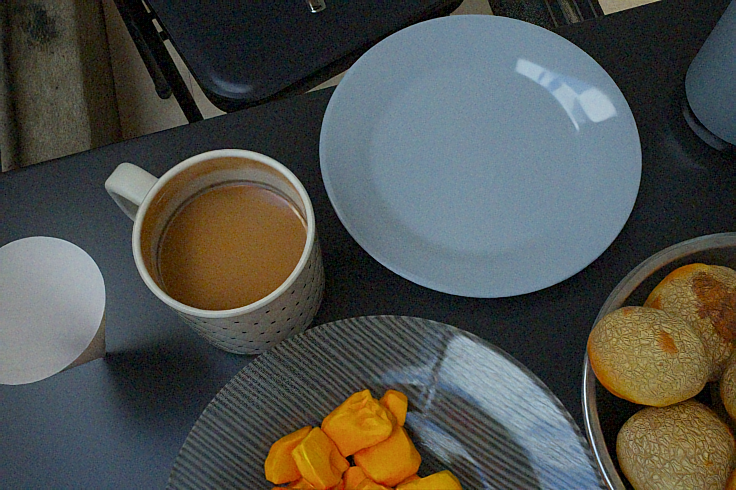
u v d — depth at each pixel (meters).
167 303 0.332
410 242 0.422
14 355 0.350
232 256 0.375
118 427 0.397
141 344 0.414
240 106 0.808
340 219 0.418
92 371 0.408
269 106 0.471
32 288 0.361
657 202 0.441
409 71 0.467
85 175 0.455
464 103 0.462
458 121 0.458
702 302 0.333
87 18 1.259
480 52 0.470
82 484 0.386
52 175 0.455
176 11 0.835
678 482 0.304
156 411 0.399
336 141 0.440
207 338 0.383
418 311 0.418
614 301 0.347
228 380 0.405
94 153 0.460
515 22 0.467
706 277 0.339
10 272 0.349
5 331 0.352
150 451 0.392
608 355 0.309
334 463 0.371
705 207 0.439
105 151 0.461
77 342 0.394
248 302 0.366
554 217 0.432
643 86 0.472
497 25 0.468
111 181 0.362
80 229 0.441
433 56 0.469
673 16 0.492
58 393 0.404
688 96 0.441
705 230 0.434
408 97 0.465
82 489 0.385
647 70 0.476
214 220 0.383
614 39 0.486
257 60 0.808
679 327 0.312
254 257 0.374
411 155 0.449
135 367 0.409
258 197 0.387
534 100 0.462
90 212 0.445
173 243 0.378
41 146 1.088
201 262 0.374
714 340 0.332
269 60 0.809
